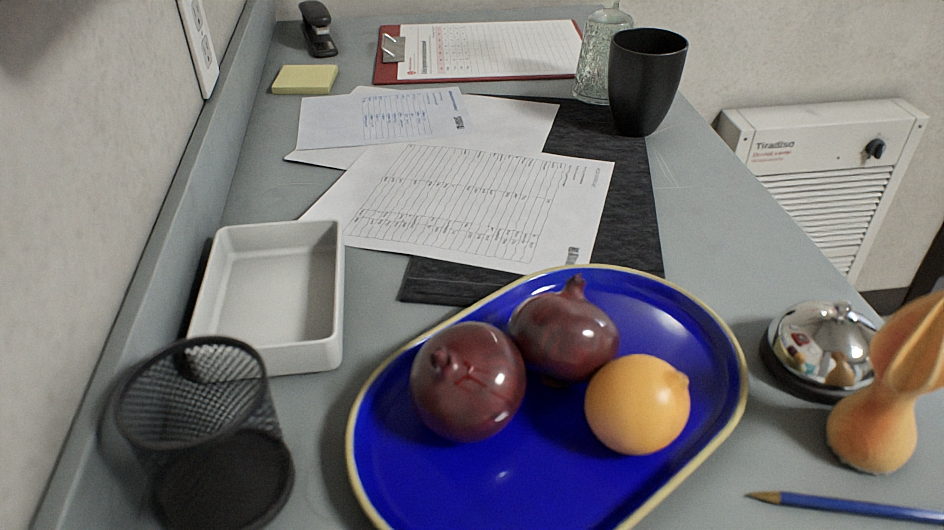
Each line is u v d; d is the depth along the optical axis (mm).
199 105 690
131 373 384
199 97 693
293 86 902
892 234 1679
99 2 468
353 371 514
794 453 453
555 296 463
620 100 758
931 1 1309
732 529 410
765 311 562
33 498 338
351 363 521
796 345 484
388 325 554
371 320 558
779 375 496
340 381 507
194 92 677
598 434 426
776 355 497
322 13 987
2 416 318
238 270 607
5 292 329
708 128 818
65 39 414
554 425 461
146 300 463
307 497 430
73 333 392
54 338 371
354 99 889
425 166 746
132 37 524
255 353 395
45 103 383
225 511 420
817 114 1373
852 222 1521
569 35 1054
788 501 418
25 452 334
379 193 709
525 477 430
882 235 1677
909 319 386
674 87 745
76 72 424
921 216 1654
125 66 505
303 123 837
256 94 907
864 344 472
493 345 428
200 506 423
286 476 439
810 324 485
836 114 1372
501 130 807
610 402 413
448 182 716
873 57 1368
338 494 432
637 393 406
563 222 658
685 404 413
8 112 345
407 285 586
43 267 366
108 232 451
